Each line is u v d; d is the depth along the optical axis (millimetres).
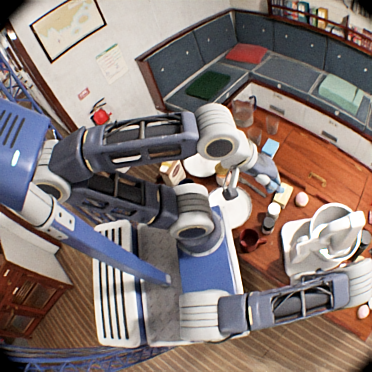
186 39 1852
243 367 1238
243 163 417
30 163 151
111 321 624
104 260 401
